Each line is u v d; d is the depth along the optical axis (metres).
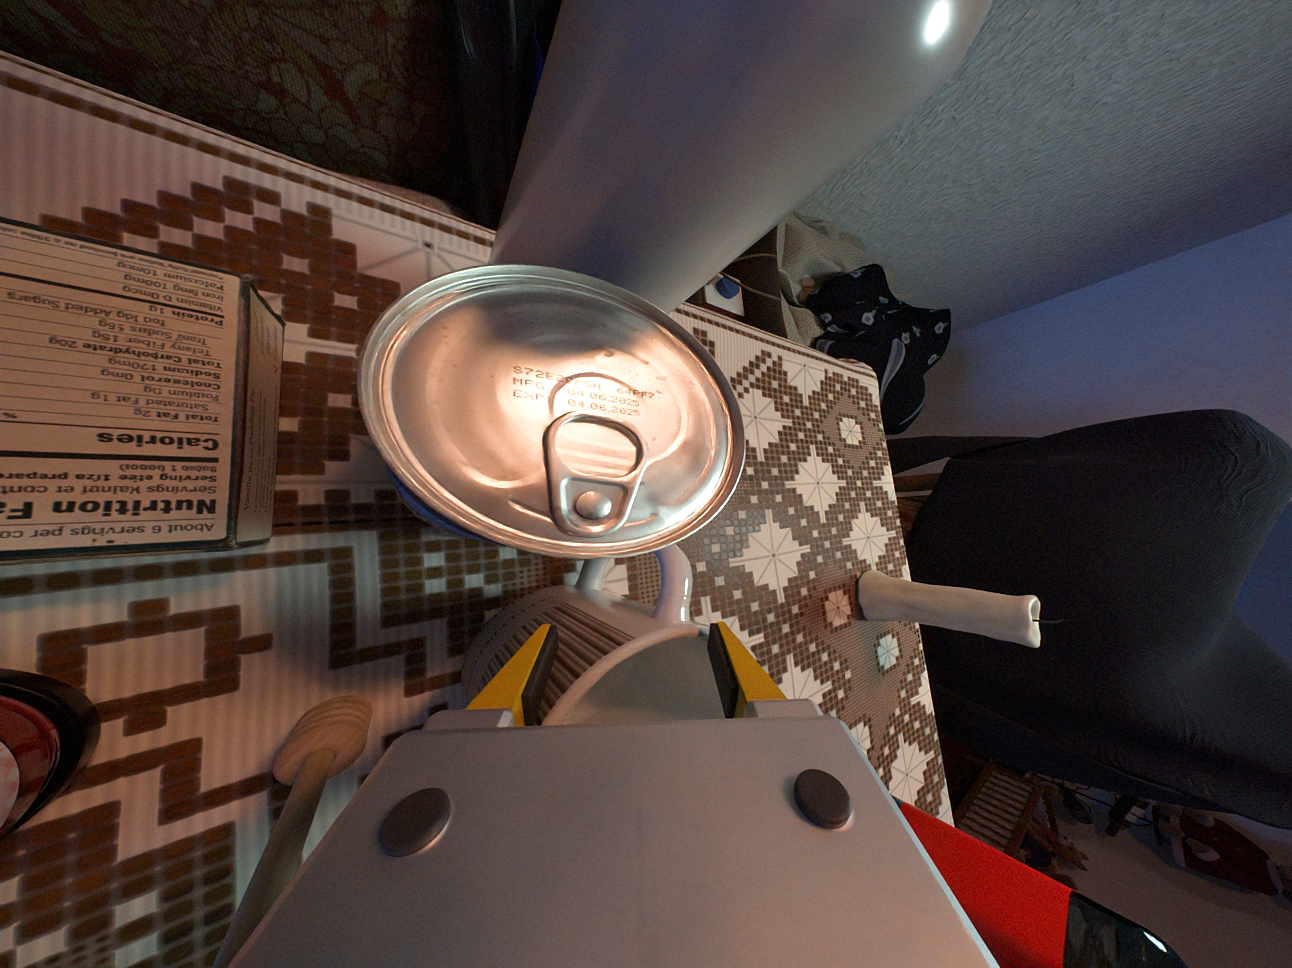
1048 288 0.920
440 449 0.064
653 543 0.087
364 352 0.058
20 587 0.098
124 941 0.099
